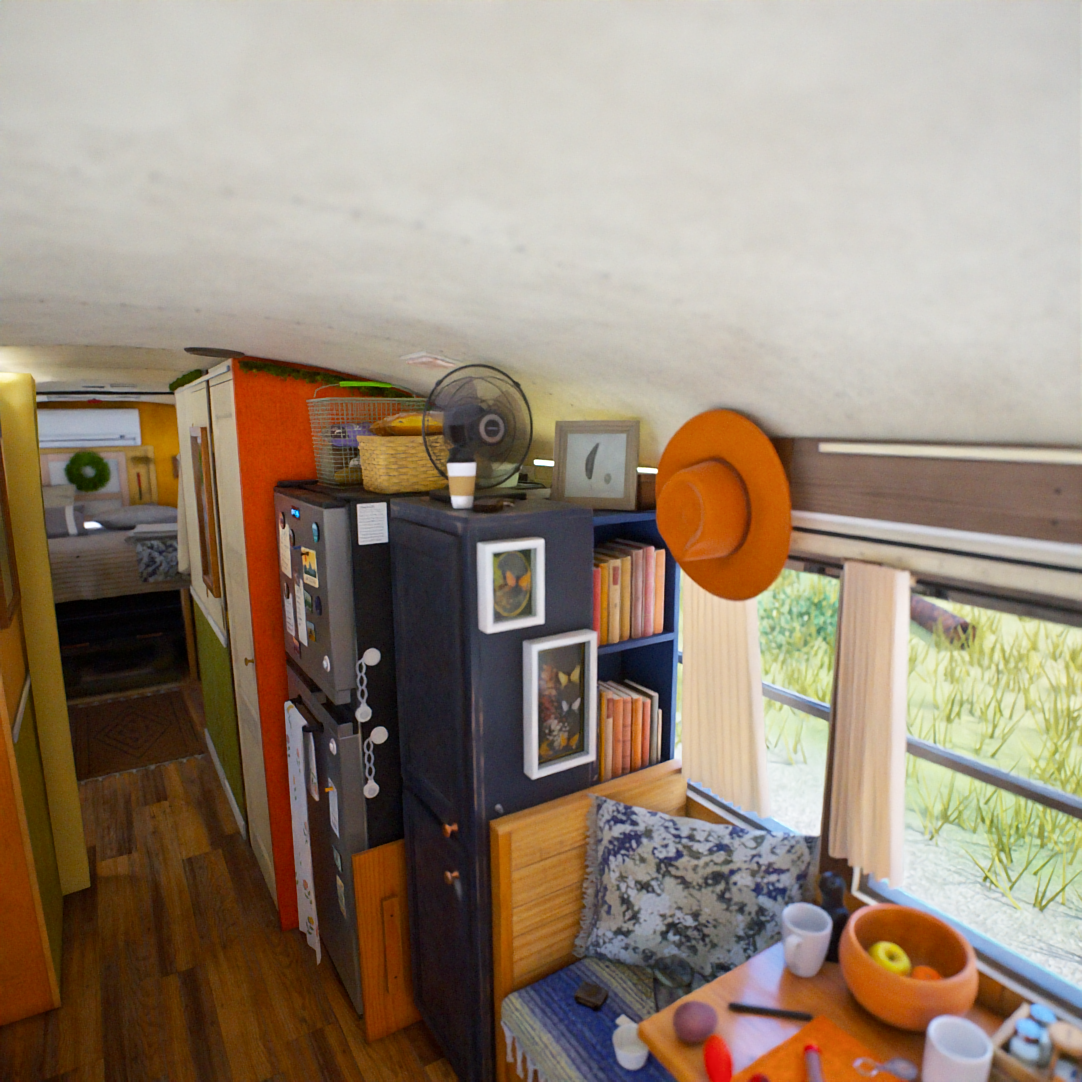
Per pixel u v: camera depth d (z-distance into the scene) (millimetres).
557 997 1509
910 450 1159
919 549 1203
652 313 1050
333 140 550
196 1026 2012
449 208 707
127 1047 1931
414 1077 1858
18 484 2299
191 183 645
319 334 1588
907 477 1177
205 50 413
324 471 2088
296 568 1998
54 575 4233
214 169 612
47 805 2494
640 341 1218
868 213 616
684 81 439
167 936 2382
